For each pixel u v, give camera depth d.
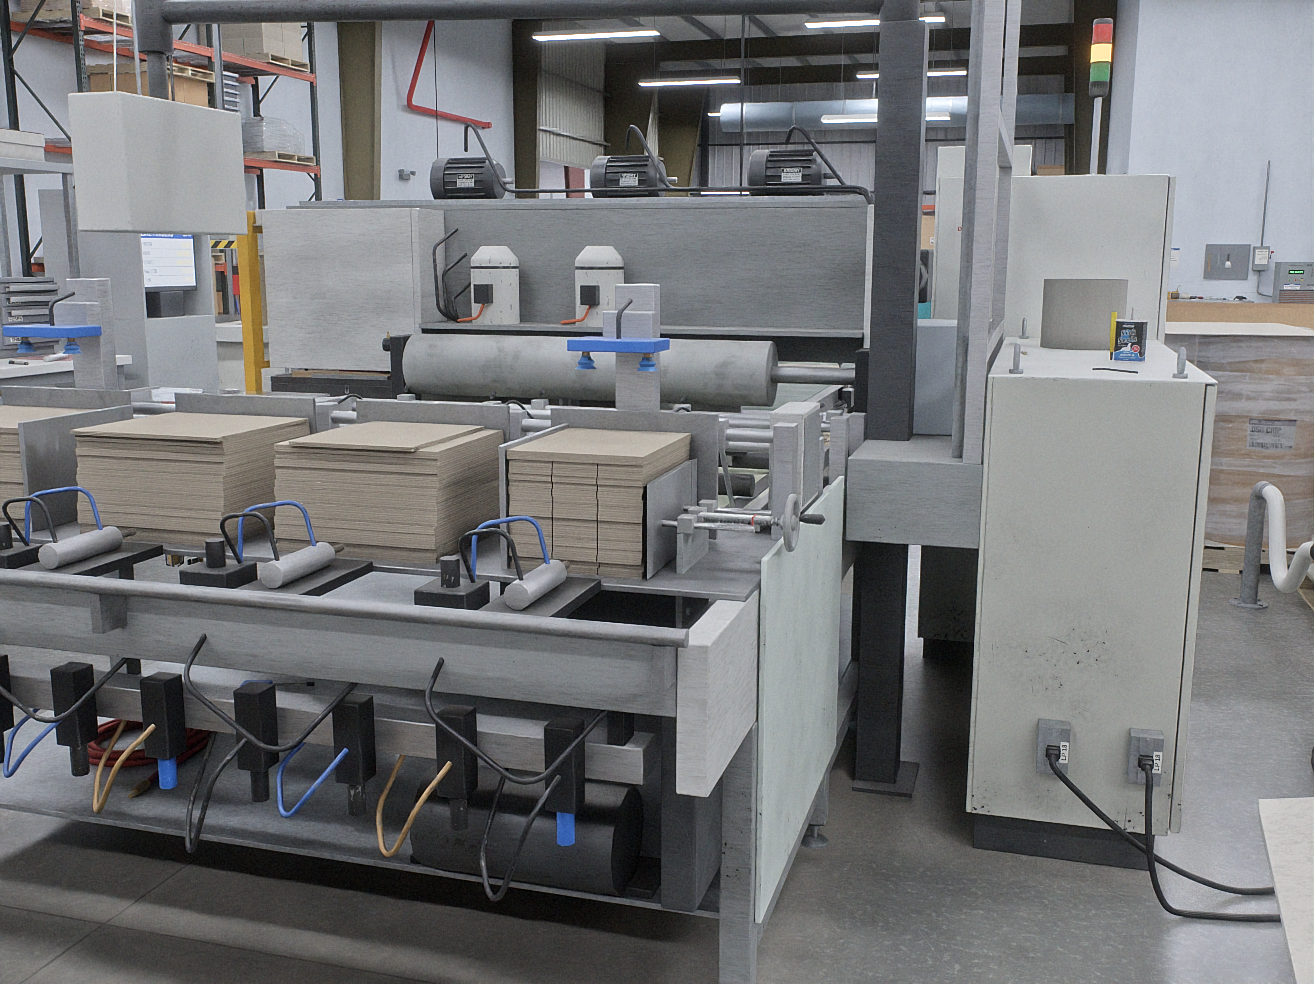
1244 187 17.990
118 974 2.500
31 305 6.622
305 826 2.634
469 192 4.158
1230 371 5.678
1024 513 2.854
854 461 2.944
